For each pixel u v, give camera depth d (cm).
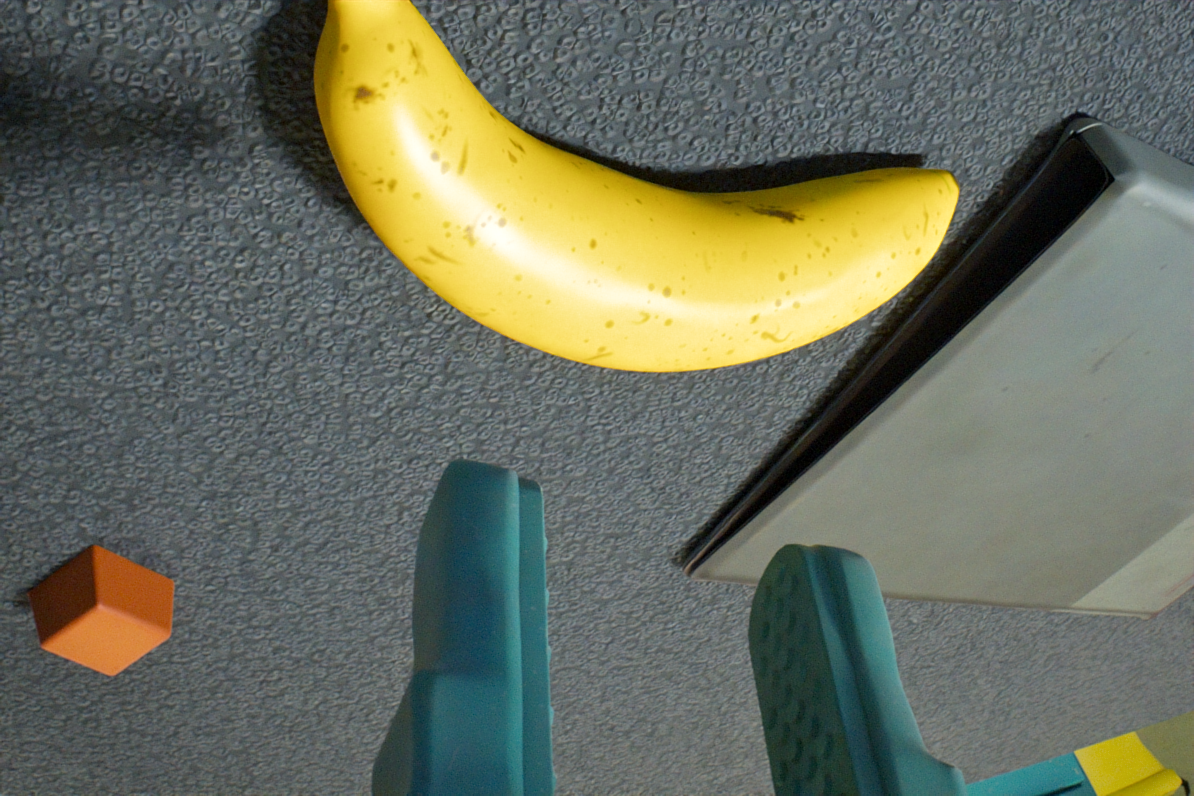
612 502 37.2
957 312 36.1
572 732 44.8
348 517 34.2
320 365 30.7
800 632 16.5
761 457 38.1
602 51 27.9
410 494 34.4
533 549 15.6
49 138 24.9
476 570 15.0
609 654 42.2
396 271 29.7
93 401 29.2
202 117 25.8
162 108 25.4
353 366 31.0
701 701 46.2
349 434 32.4
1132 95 33.9
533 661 14.1
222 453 31.4
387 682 39.5
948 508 40.3
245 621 35.7
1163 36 32.9
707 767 49.8
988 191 34.3
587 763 46.6
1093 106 33.6
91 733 36.9
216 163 26.5
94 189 25.9
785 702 16.3
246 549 33.8
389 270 29.6
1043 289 33.7
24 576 32.0
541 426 34.3
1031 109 33.0
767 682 16.9
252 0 24.6
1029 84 32.4
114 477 30.8
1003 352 35.1
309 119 26.6
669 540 39.2
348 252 28.9
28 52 23.7
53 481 30.3
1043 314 34.5
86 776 38.3
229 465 31.7
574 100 28.4
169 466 31.1
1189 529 47.0
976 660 51.3
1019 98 32.6
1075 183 34.4
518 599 14.8
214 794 40.9
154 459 30.9
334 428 32.1
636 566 39.5
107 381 29.0
